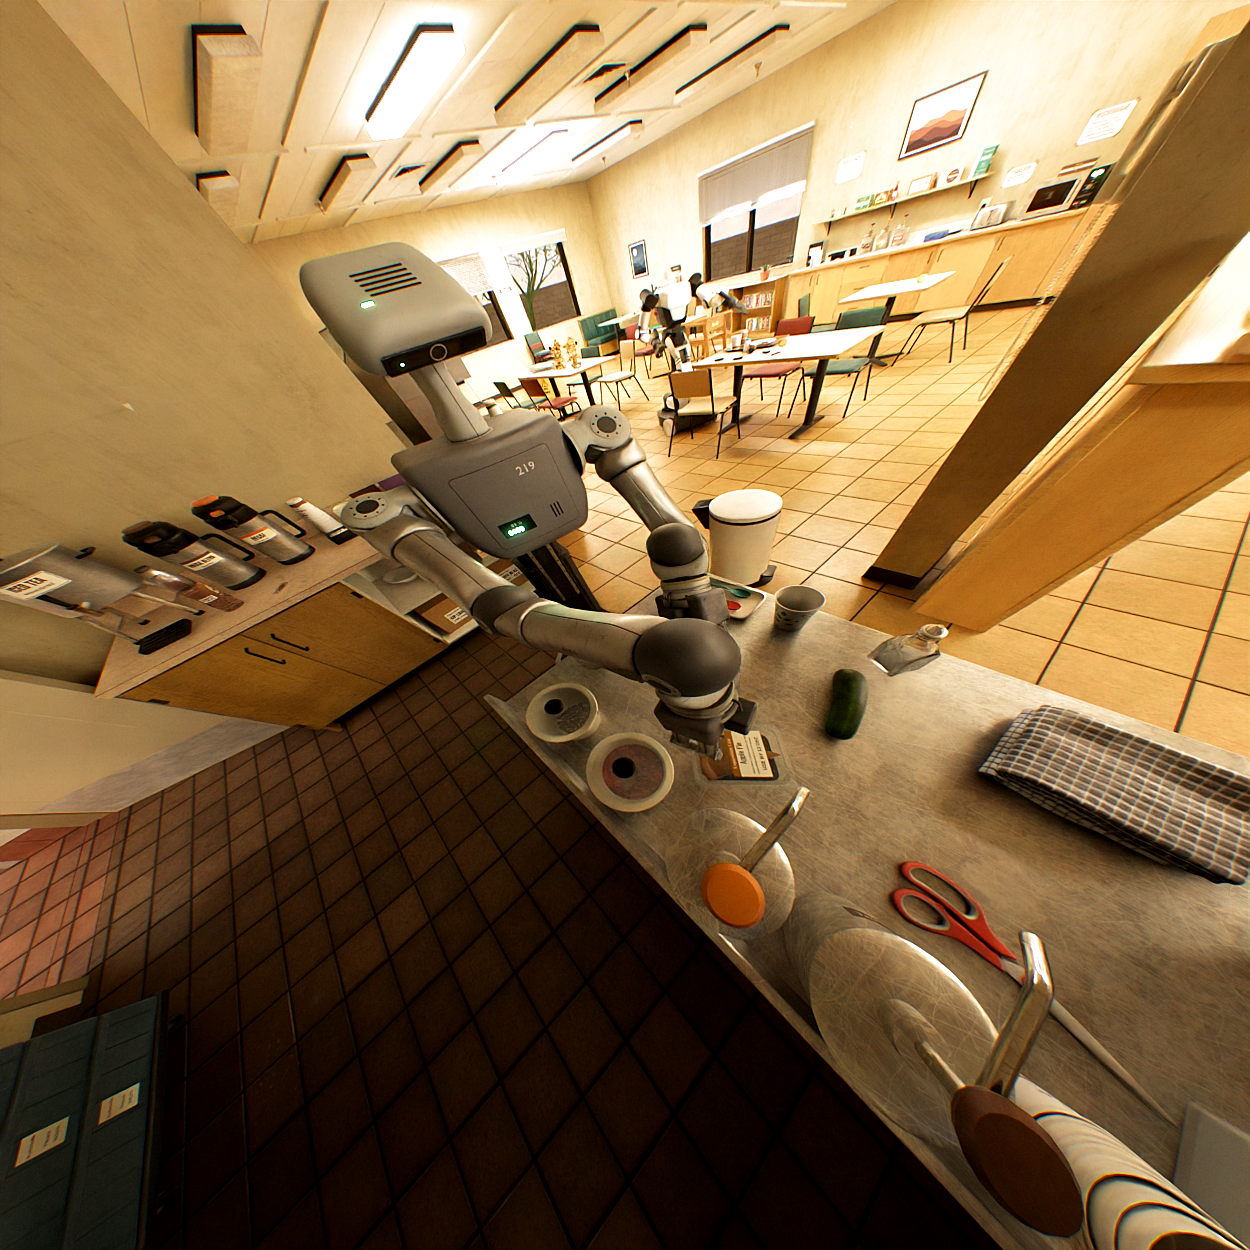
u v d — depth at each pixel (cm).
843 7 317.8
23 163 81.7
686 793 50.3
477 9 205.1
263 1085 93.7
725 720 28.7
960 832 41.0
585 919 103.4
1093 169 324.8
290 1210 78.8
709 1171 71.1
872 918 32.6
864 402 318.9
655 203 581.3
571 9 226.6
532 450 55.8
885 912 37.7
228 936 121.2
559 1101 81.2
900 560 153.5
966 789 43.6
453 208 533.2
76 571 104.1
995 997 32.4
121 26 157.3
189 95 203.1
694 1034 83.8
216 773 174.7
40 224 86.7
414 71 222.8
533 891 111.1
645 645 22.5
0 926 142.3
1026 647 131.3
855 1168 67.9
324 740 174.6
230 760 178.9
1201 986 30.5
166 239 98.1
